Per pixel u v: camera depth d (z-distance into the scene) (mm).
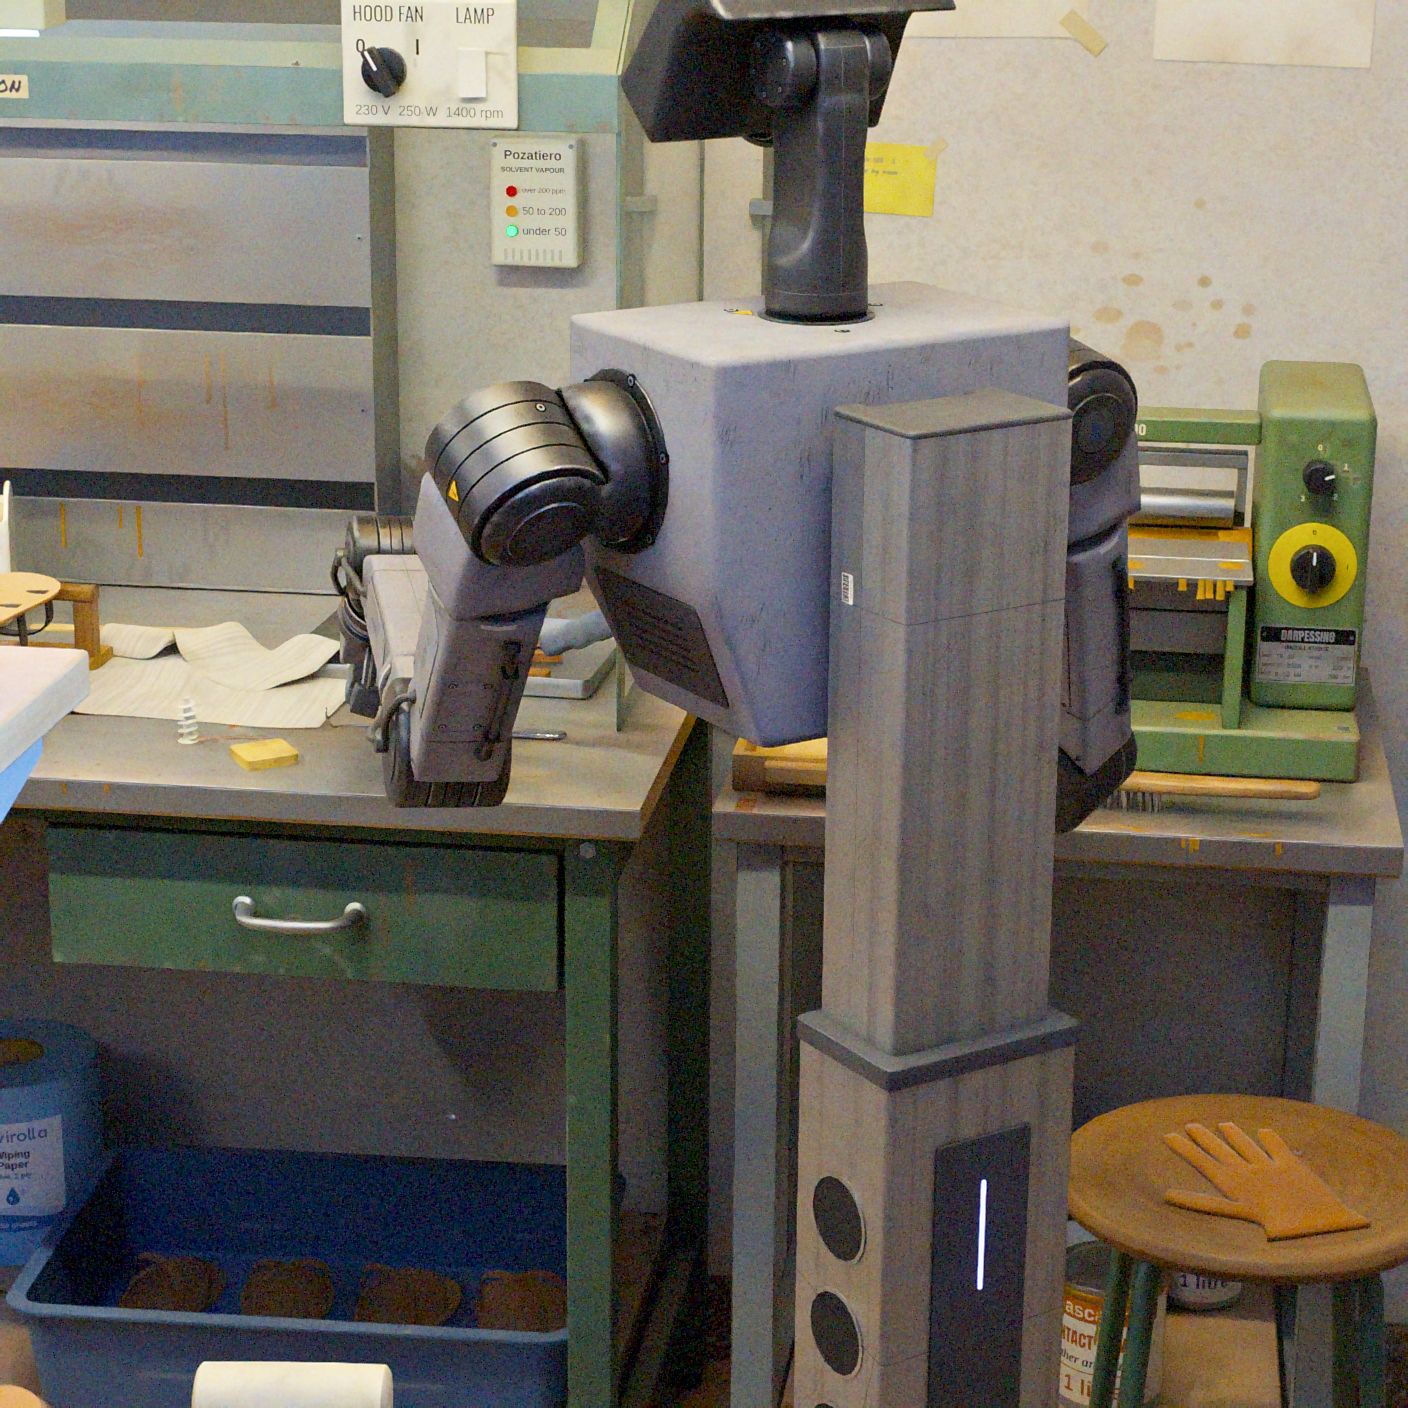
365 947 2776
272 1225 3377
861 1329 2192
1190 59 3128
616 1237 2852
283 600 3281
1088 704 2453
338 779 2734
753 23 2136
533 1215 3345
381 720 2427
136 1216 3387
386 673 2471
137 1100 3626
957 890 2124
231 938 2791
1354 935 2792
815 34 2111
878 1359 2180
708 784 3332
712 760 3355
